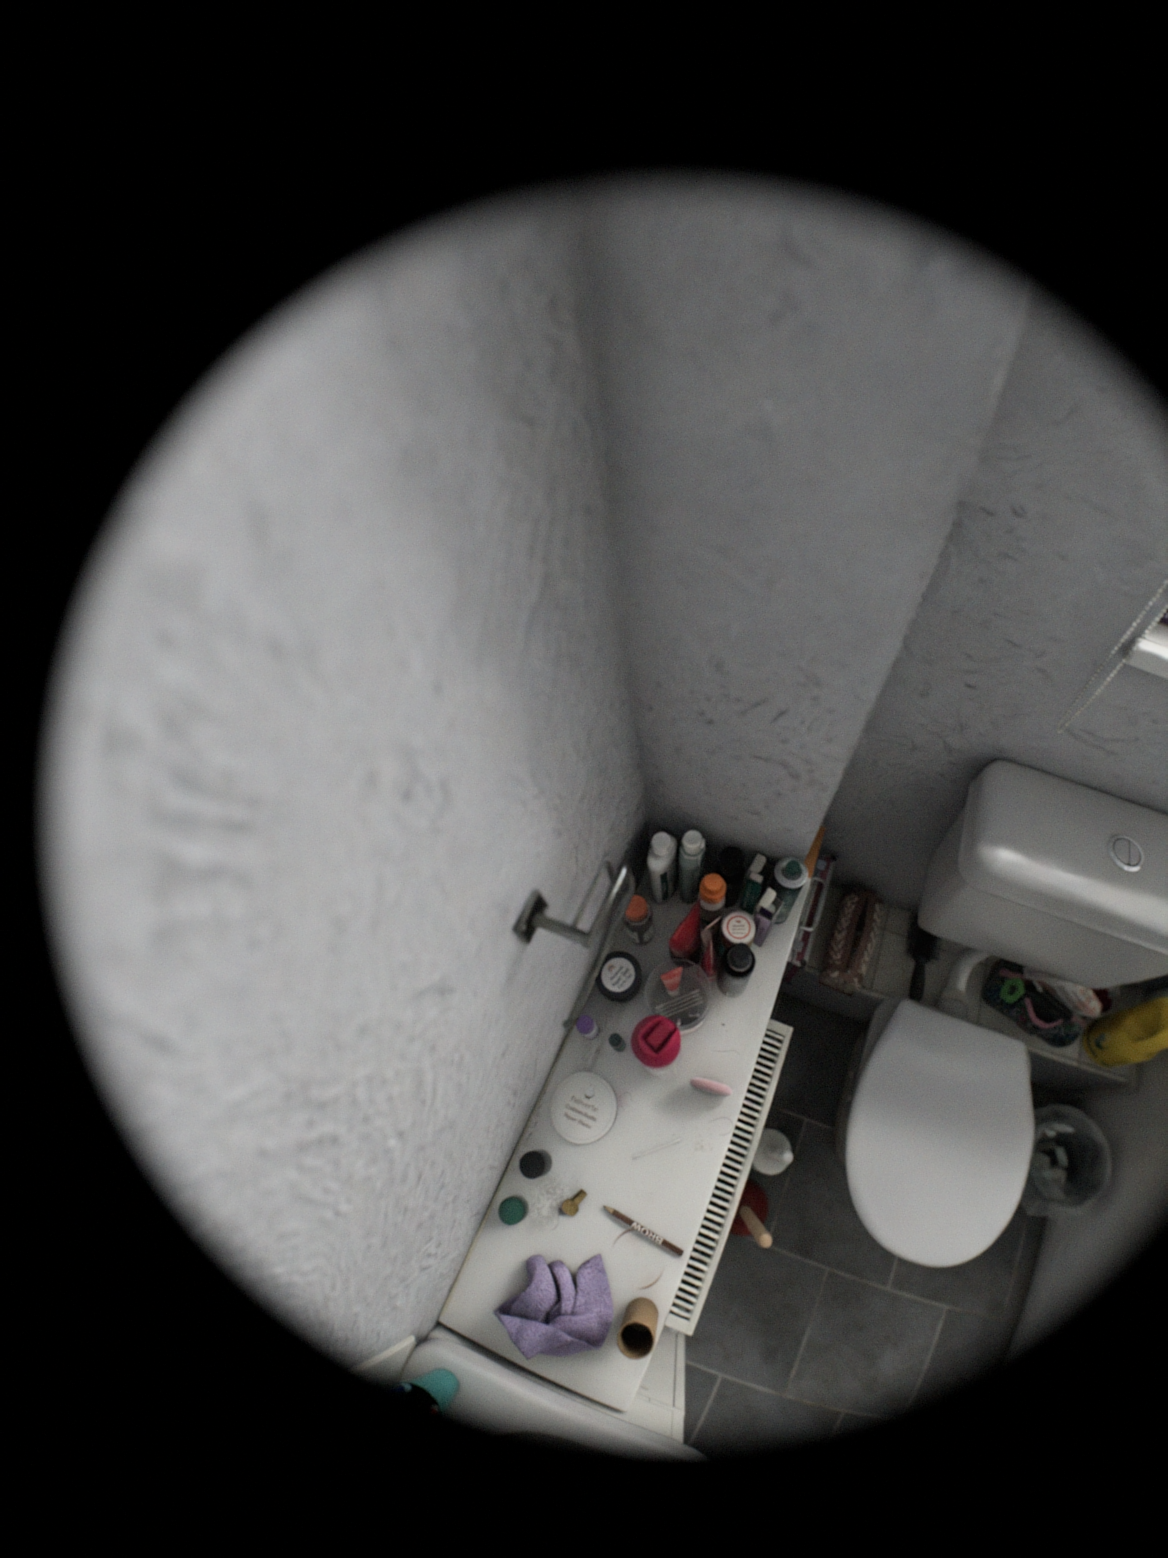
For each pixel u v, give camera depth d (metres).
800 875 0.756
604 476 0.399
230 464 0.158
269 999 0.251
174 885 0.187
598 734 0.552
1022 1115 0.983
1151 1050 0.967
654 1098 0.768
